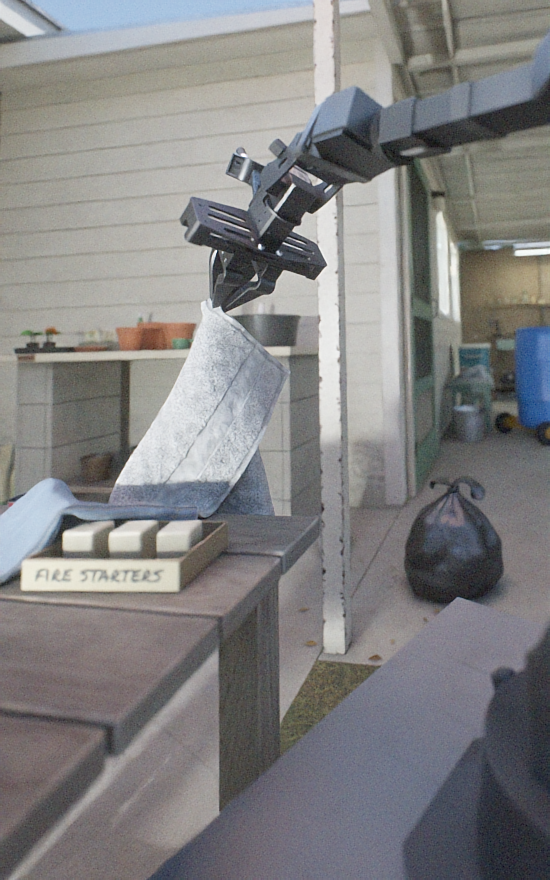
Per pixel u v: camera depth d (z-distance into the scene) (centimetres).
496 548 145.7
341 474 121.8
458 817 27.7
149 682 24.1
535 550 175.6
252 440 50.0
